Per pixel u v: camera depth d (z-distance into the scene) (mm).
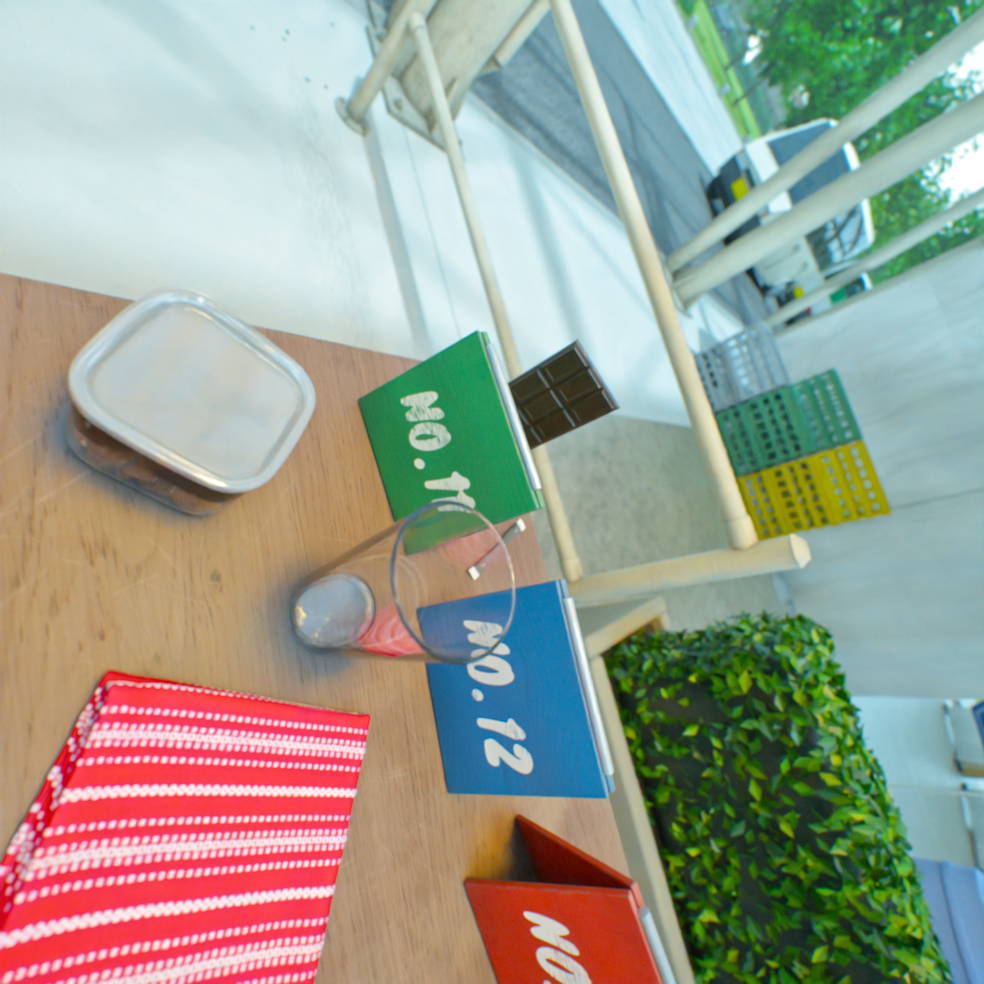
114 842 224
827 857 846
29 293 272
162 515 288
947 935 1505
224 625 294
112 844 223
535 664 341
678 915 1055
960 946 1472
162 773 245
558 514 1148
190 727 256
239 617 302
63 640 240
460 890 357
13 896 196
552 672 334
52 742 227
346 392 416
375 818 327
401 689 370
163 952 226
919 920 782
